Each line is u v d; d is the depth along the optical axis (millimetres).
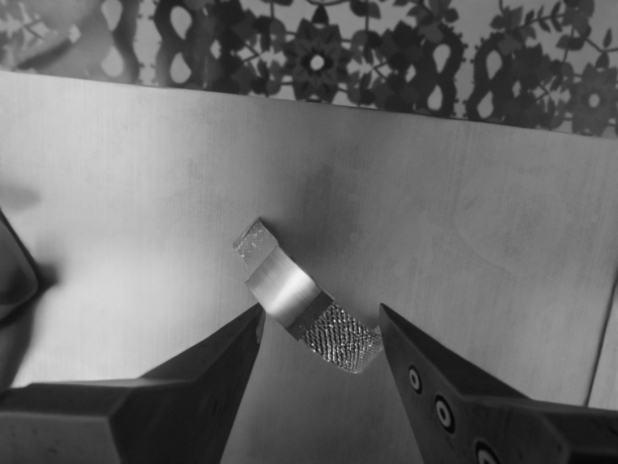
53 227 141
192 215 147
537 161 164
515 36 151
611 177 171
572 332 184
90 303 148
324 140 149
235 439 168
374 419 177
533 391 187
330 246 158
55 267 144
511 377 183
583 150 166
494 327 177
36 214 139
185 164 143
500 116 157
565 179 168
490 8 147
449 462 66
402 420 179
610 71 160
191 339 157
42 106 133
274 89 142
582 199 171
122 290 149
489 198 164
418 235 163
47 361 150
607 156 169
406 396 89
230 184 147
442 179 159
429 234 163
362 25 142
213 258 152
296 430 172
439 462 70
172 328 155
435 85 150
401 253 163
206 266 152
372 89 147
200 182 145
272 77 141
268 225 152
